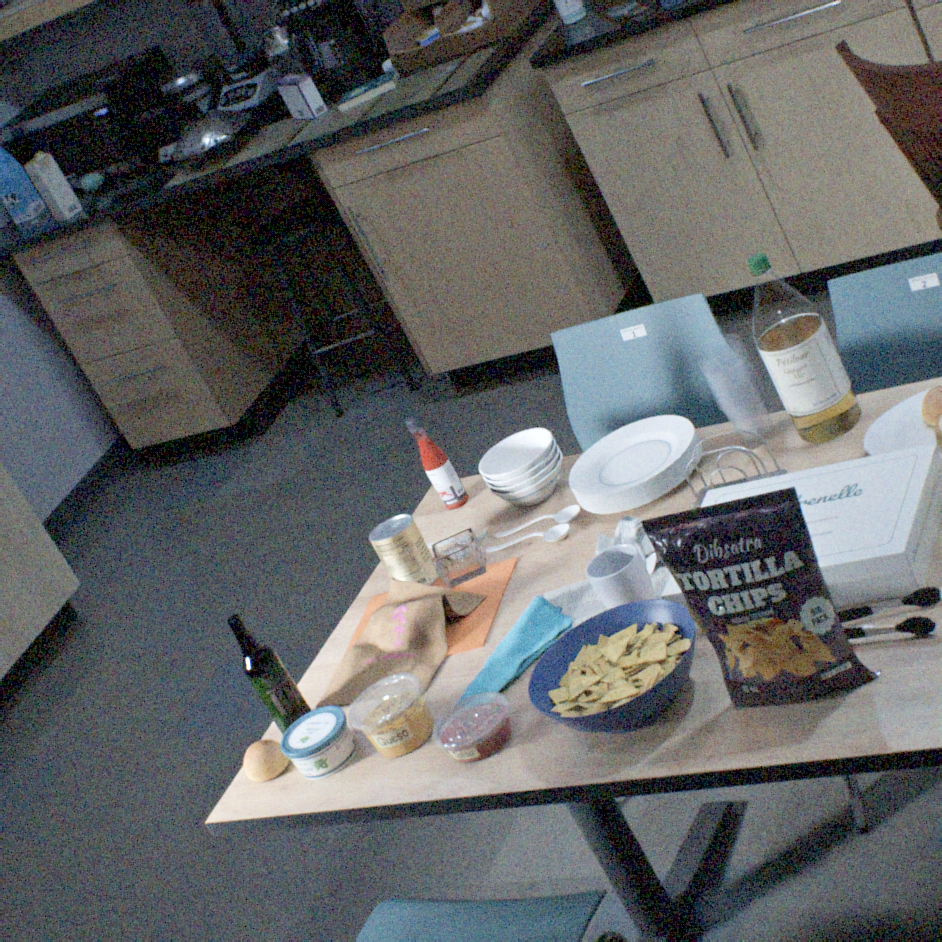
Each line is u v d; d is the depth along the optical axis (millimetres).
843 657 2549
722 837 3665
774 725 2582
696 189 5317
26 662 5733
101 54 6577
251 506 6037
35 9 6166
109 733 5187
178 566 5907
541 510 3407
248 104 6064
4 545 5635
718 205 5320
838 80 4981
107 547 6300
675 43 5095
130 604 5834
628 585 2901
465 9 5739
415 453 5802
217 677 5172
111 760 5053
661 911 3425
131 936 4311
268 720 4848
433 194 5579
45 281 6347
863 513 2774
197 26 6366
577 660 2835
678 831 3741
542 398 5714
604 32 5138
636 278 5873
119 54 6549
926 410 3017
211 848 4467
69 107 6253
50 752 5253
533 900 3006
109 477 6746
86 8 6493
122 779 4939
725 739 2606
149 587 5875
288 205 6625
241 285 6541
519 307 5690
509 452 3489
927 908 3263
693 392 3801
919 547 2707
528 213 5494
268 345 6602
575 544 3248
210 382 6328
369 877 4083
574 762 2722
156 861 4529
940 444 2943
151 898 4405
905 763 2425
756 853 3582
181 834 4580
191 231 6381
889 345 3490
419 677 3094
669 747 2649
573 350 3875
